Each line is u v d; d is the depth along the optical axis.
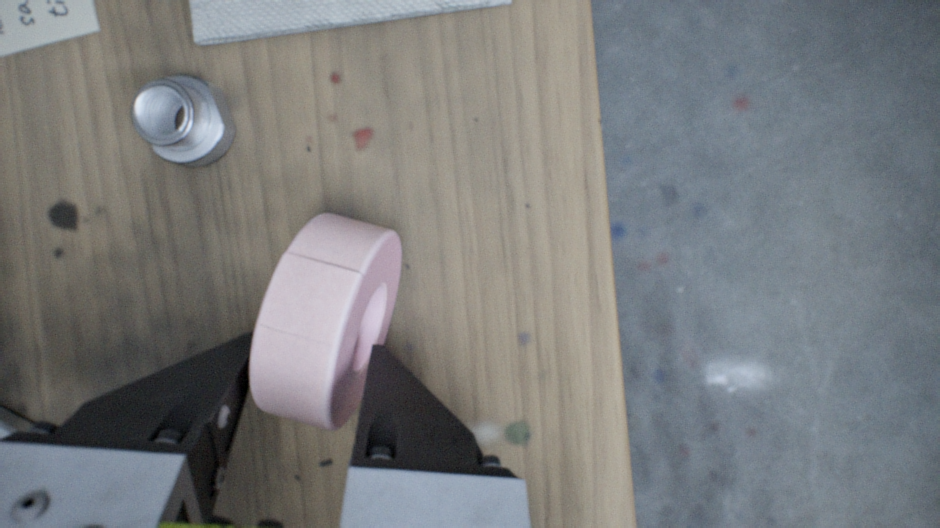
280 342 0.160
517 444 0.227
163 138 0.209
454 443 0.150
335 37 0.224
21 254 0.241
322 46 0.224
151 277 0.236
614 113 1.088
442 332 0.227
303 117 0.227
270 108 0.228
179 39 0.229
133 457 0.126
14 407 0.245
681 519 1.121
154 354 0.238
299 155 0.228
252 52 0.227
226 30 0.222
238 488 0.238
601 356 0.222
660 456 1.118
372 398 0.164
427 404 0.165
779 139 1.064
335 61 0.224
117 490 0.120
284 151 0.228
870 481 1.085
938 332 1.059
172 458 0.127
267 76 0.227
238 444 0.237
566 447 0.225
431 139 0.223
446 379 0.228
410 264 0.226
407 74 0.222
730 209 1.079
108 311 0.239
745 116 1.067
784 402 1.091
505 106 0.220
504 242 0.223
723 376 1.098
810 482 1.095
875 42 1.040
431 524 0.126
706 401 1.102
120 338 0.239
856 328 1.071
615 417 0.223
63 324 0.241
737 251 1.083
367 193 0.226
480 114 0.221
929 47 1.032
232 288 0.233
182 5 0.229
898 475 1.080
